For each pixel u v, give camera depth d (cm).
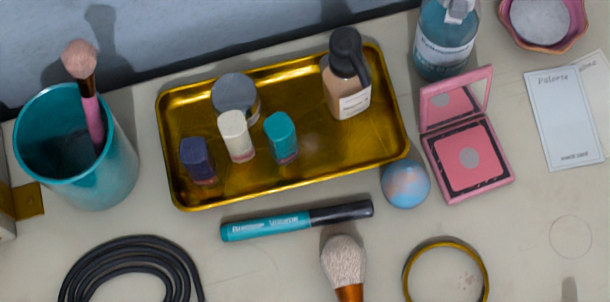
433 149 65.3
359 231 64.1
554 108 67.0
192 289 62.9
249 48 74.9
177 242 64.3
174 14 65.5
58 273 63.6
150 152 67.0
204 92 67.8
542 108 67.0
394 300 62.1
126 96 68.8
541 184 64.9
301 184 63.8
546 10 69.0
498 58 68.9
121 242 63.8
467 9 53.0
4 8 57.4
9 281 63.5
